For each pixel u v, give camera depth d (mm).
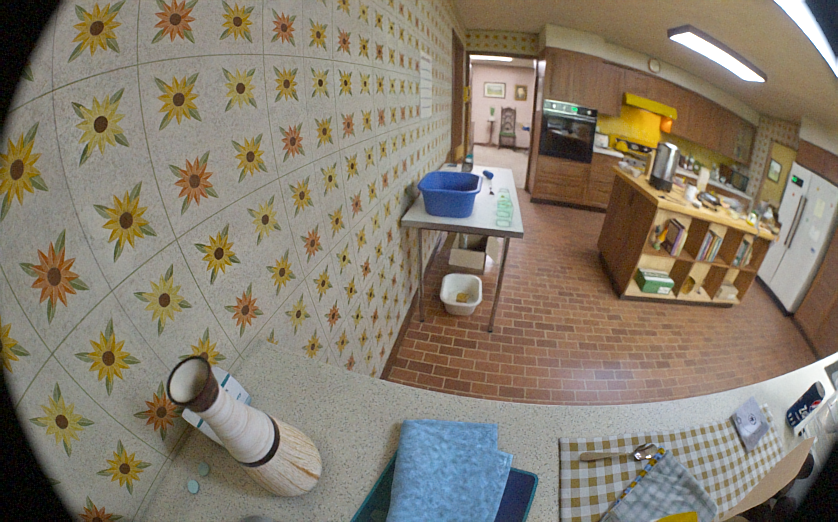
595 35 2131
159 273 249
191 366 155
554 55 2441
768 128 1537
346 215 818
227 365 382
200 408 133
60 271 87
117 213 172
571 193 3299
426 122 1615
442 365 1451
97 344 134
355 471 281
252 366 414
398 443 316
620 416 322
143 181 206
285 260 555
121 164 166
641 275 1756
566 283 2060
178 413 250
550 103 2766
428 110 1610
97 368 126
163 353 246
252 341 455
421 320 1735
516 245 2584
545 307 1833
